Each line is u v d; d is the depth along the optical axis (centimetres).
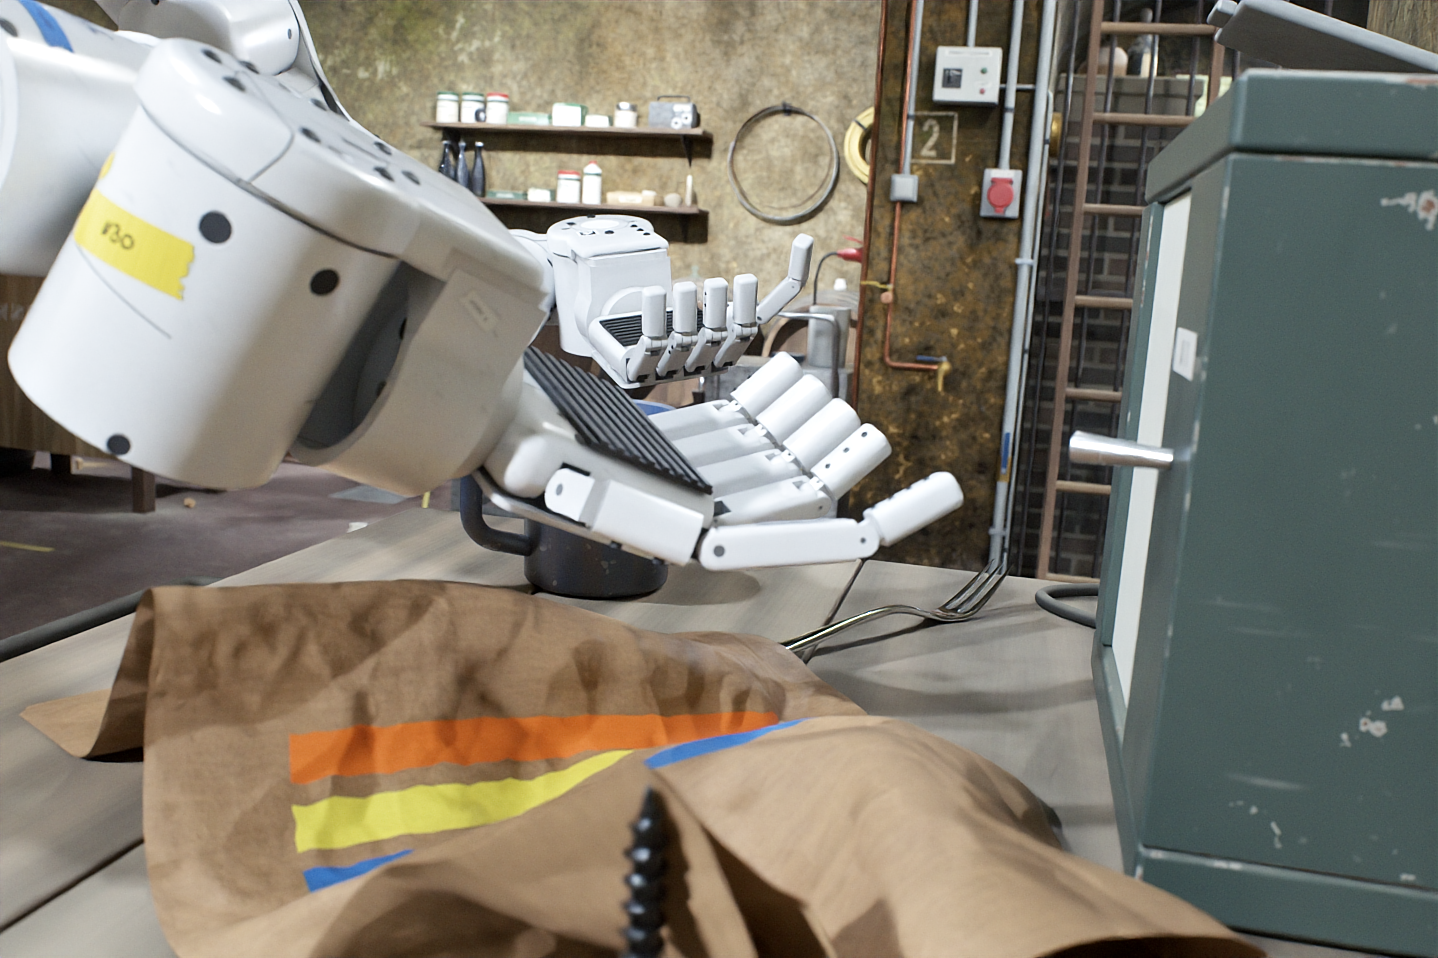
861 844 27.8
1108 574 49.0
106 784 36.9
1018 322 347.8
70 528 419.2
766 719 43.7
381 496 505.2
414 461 35.0
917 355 361.0
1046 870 25.5
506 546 60.7
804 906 21.5
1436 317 28.0
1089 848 36.7
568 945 25.9
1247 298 29.0
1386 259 28.1
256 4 86.7
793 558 36.6
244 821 32.0
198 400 30.1
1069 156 388.2
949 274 354.9
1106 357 395.3
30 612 325.9
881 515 37.2
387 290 38.3
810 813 30.5
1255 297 28.9
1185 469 30.4
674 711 41.5
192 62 28.5
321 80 94.4
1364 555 29.2
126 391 29.6
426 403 33.9
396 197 30.1
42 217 31.5
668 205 642.9
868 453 44.8
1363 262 28.2
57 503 455.2
